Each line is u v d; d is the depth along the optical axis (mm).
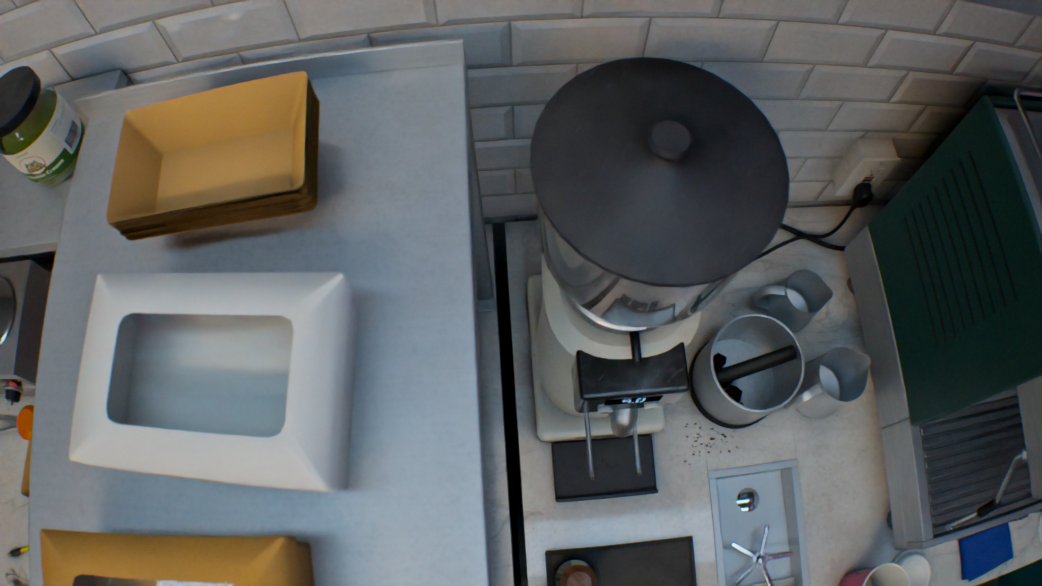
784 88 801
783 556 912
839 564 893
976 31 663
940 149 713
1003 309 608
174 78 538
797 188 1063
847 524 915
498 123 858
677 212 462
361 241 506
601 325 661
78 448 384
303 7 629
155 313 420
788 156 965
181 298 423
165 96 557
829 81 784
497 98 807
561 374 811
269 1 615
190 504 433
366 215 514
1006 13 622
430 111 548
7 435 984
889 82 780
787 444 968
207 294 424
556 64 756
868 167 916
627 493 924
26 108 508
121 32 613
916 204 786
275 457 384
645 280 451
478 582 414
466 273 494
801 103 835
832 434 970
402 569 418
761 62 757
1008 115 602
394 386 464
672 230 458
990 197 620
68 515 426
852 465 950
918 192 778
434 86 558
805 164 992
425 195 519
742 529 965
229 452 385
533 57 738
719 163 476
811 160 979
